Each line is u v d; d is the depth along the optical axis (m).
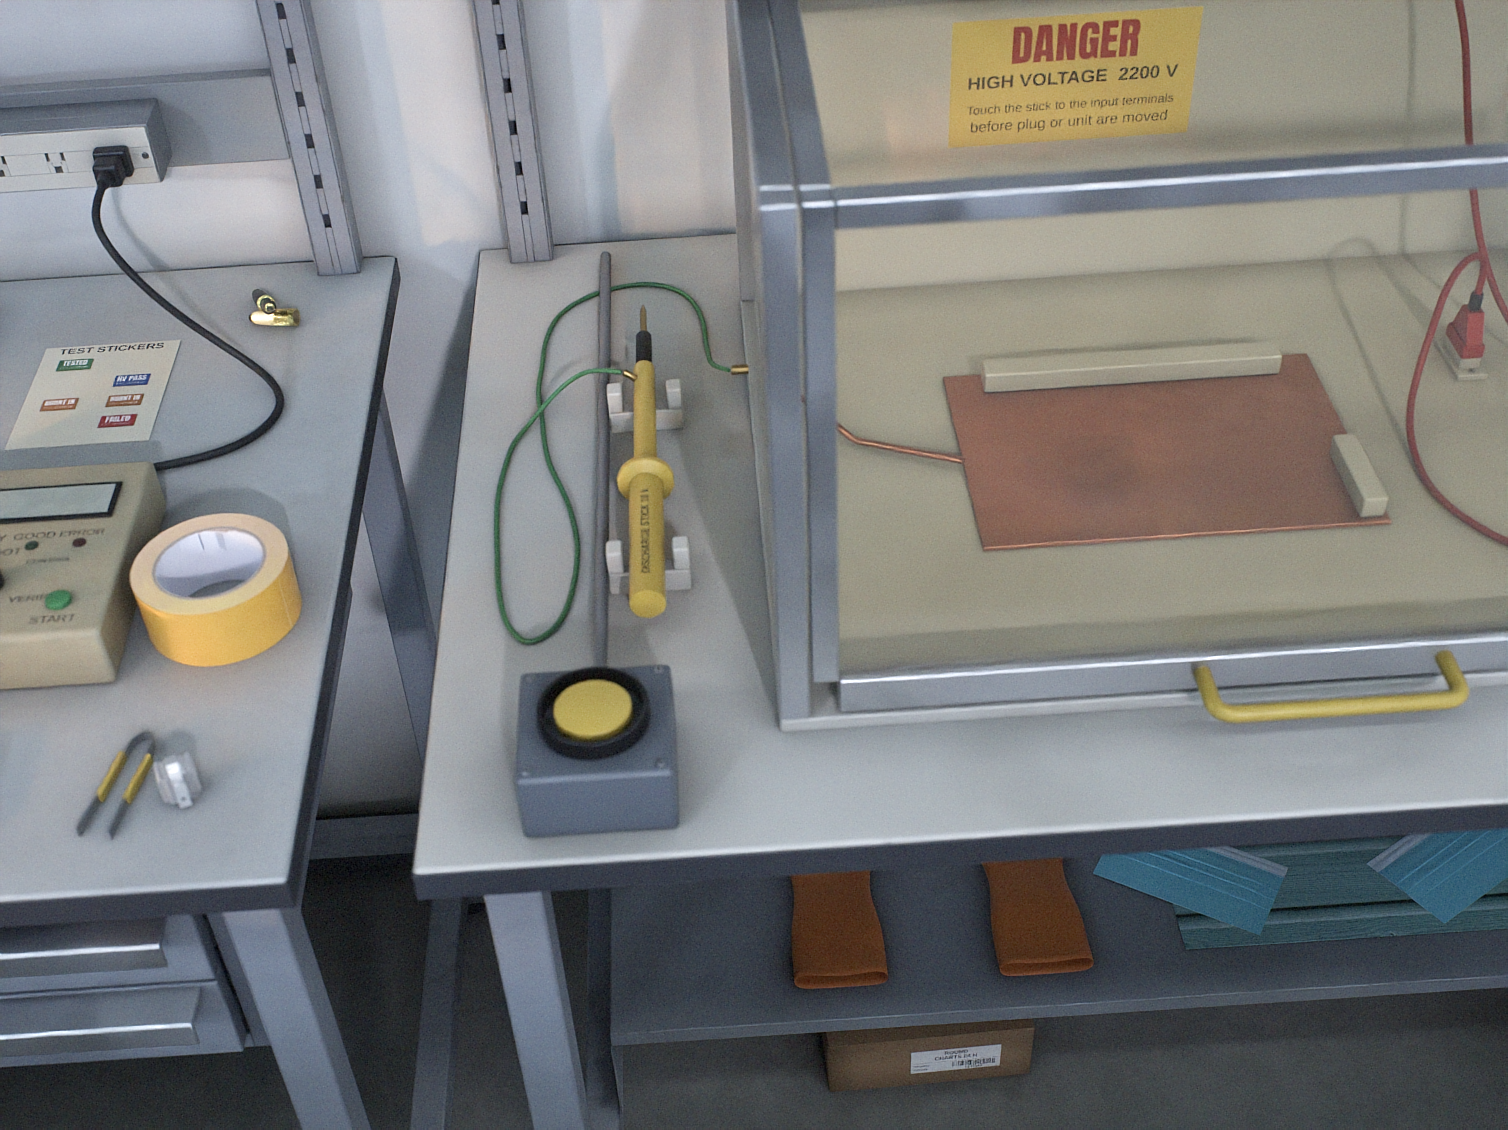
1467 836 1.888
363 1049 2.121
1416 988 1.770
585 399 1.526
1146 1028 2.090
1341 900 1.839
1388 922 1.816
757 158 0.998
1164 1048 2.069
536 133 1.610
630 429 1.485
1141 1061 2.057
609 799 1.142
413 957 2.218
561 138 1.668
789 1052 2.089
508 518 1.411
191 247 1.726
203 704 1.273
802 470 1.077
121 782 1.220
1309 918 1.824
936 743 1.210
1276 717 1.168
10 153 1.544
